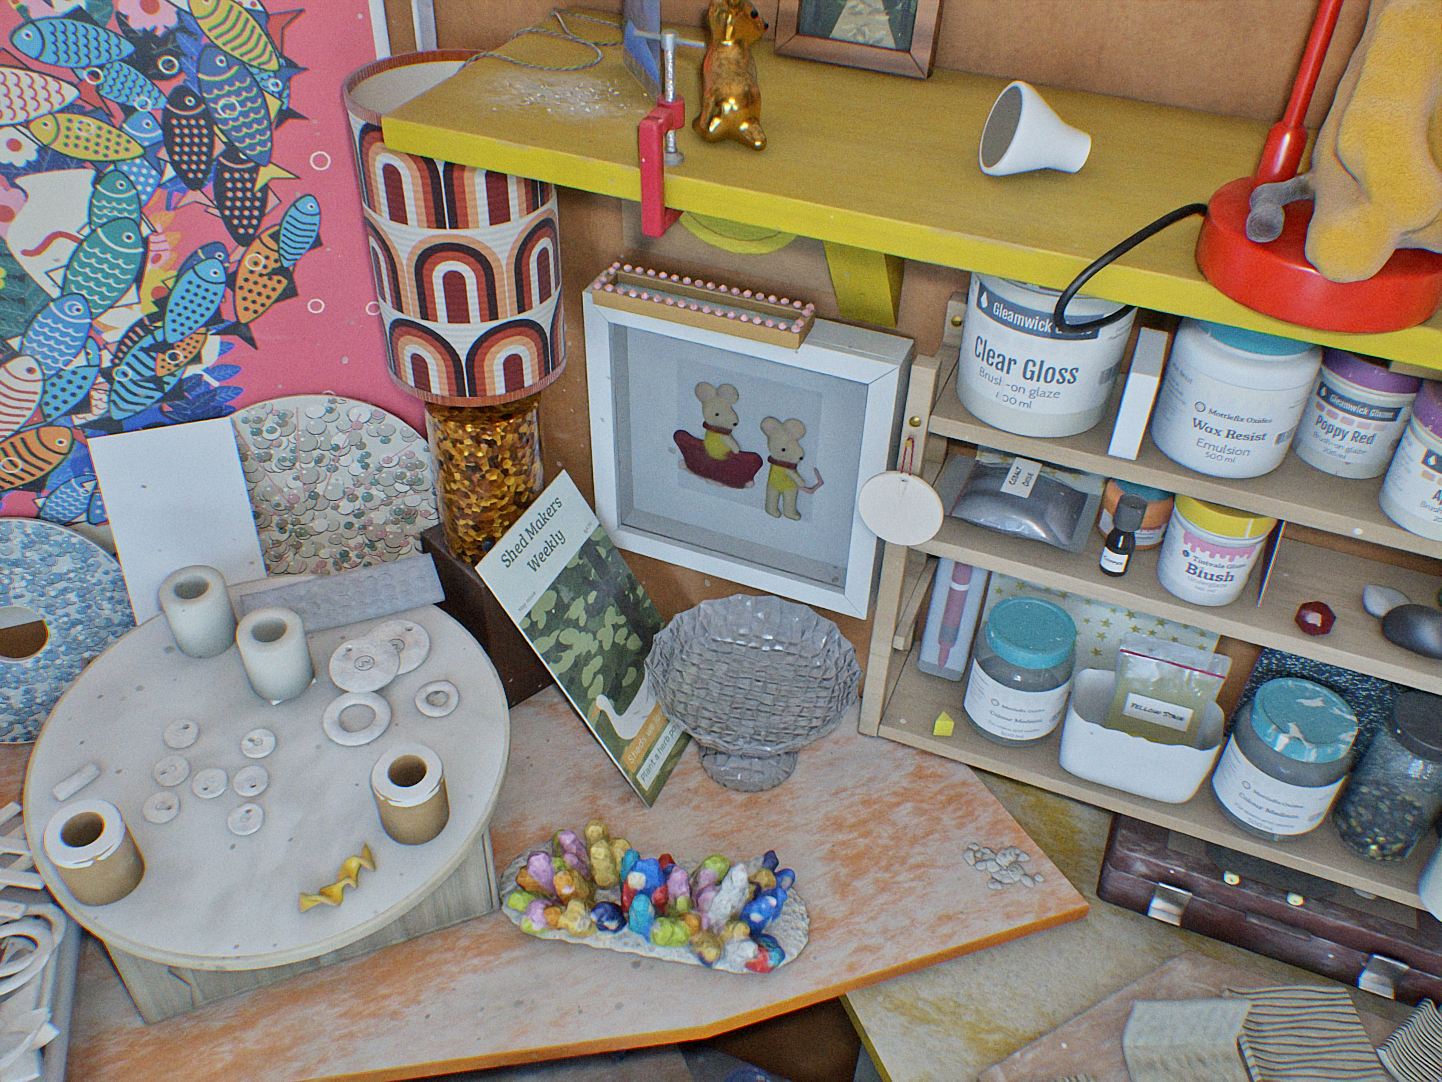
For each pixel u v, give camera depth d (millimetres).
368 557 1204
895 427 973
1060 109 775
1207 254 599
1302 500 797
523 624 1021
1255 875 984
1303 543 931
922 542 913
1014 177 693
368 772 949
